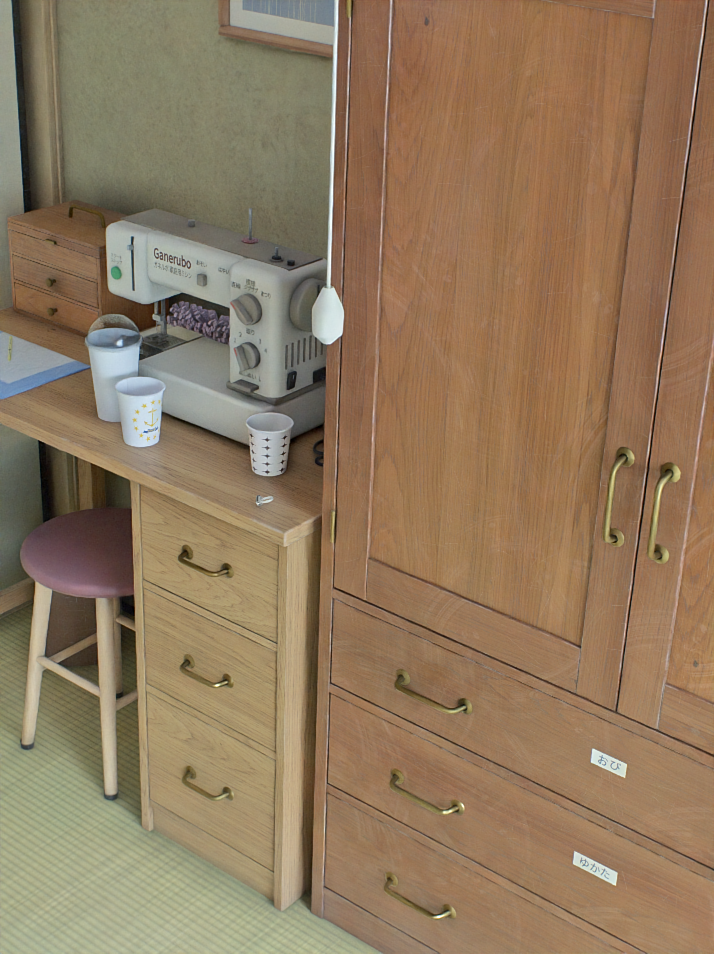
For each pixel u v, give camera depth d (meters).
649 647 1.962
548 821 2.173
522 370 1.952
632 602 1.955
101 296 2.830
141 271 2.551
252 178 2.793
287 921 2.568
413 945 2.453
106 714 2.778
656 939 2.118
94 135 3.019
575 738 2.091
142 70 2.878
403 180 1.972
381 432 2.139
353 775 2.405
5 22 2.927
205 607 2.452
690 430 1.819
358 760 2.386
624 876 2.117
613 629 1.989
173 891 2.623
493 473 2.037
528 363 1.943
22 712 3.067
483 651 2.145
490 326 1.961
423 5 1.867
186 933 2.535
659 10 1.672
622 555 1.941
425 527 2.146
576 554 1.994
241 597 2.389
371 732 2.346
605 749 2.064
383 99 1.943
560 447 1.954
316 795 2.476
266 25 2.646
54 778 2.885
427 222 1.970
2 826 2.758
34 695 2.908
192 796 2.643
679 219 1.741
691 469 1.836
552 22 1.765
